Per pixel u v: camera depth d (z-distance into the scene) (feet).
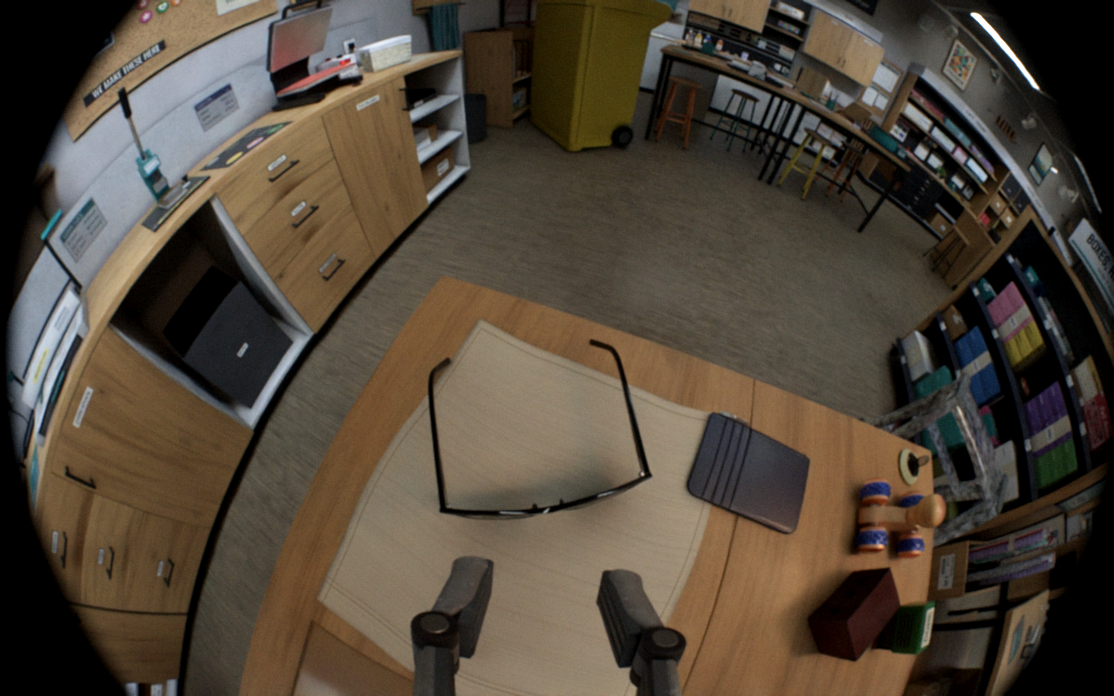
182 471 1.953
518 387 0.938
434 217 5.822
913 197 9.434
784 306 5.321
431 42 5.203
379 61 3.288
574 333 1.051
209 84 1.662
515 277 5.101
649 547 0.733
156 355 1.786
